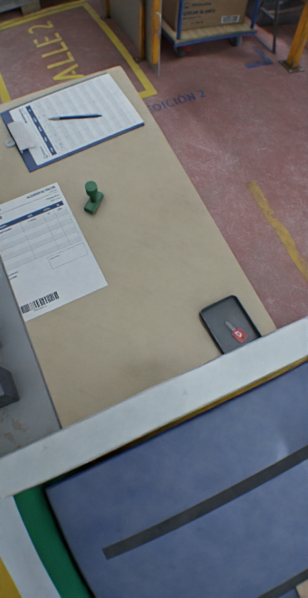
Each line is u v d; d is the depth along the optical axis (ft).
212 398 0.787
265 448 2.480
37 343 2.578
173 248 2.834
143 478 2.412
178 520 2.327
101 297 2.696
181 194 2.994
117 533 2.299
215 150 6.820
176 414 0.775
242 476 2.421
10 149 3.126
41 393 1.585
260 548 2.263
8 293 1.733
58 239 2.845
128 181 3.030
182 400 0.785
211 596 2.150
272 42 8.021
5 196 2.969
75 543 2.273
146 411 0.777
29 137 3.148
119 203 2.960
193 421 2.533
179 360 2.549
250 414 2.552
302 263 6.080
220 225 6.302
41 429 1.537
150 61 7.429
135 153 3.122
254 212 6.392
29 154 3.097
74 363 2.535
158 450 2.470
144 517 2.334
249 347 0.824
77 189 2.998
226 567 2.223
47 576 1.801
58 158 3.085
